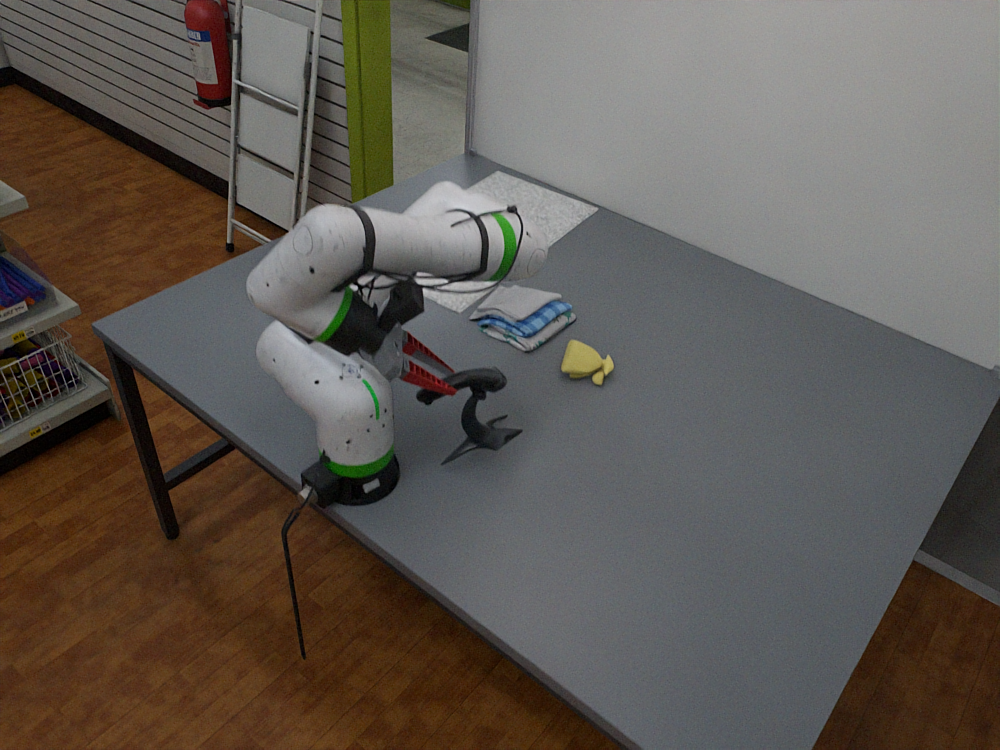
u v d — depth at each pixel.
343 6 2.712
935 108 1.701
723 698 1.223
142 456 2.087
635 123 2.178
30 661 2.003
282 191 3.125
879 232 1.896
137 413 1.996
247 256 2.076
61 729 1.880
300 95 2.871
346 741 1.895
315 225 1.129
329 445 1.397
